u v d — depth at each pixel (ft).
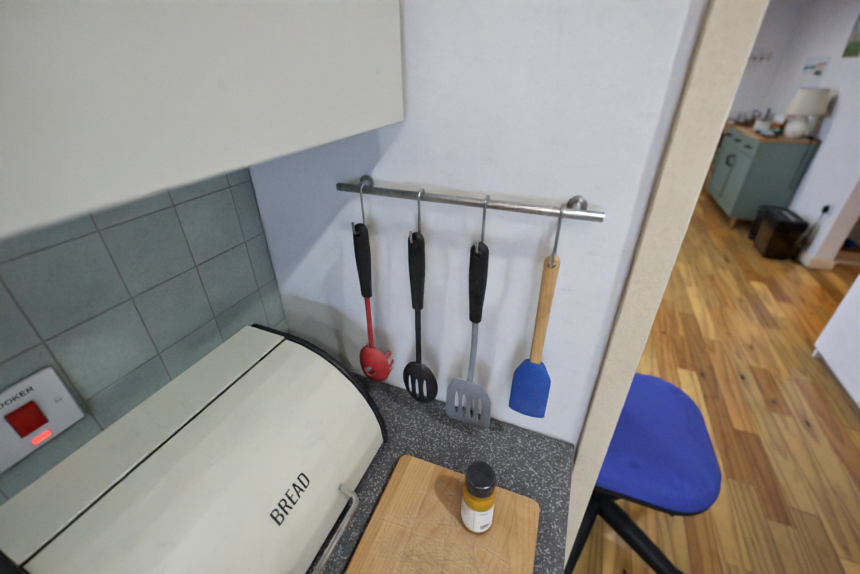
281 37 0.873
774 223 9.892
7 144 0.494
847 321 6.121
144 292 1.707
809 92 9.982
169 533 1.238
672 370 6.630
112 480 1.318
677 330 7.608
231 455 1.468
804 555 4.130
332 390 1.857
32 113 0.511
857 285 6.061
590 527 4.053
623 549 4.215
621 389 1.744
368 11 1.160
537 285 1.725
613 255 1.522
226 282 2.113
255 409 1.634
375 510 1.720
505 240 1.685
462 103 1.486
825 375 6.454
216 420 1.558
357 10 1.110
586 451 2.012
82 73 0.552
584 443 1.991
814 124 10.733
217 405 1.621
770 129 11.369
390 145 1.698
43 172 0.532
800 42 12.443
